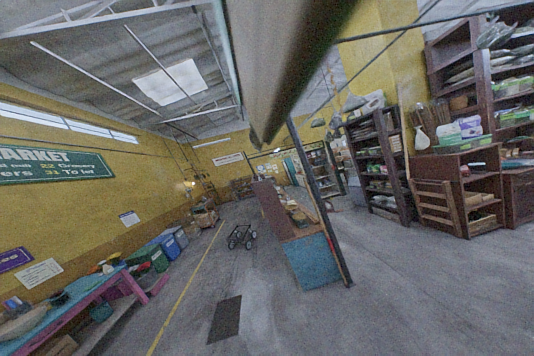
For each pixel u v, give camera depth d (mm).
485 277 899
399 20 1166
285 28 150
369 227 1704
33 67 1550
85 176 1740
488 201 1172
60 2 1132
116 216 1896
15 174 1243
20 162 1300
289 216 1407
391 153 1360
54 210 1384
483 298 802
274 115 379
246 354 827
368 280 1072
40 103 1654
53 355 902
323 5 124
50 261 1229
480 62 985
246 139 5268
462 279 921
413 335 730
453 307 797
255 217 3056
